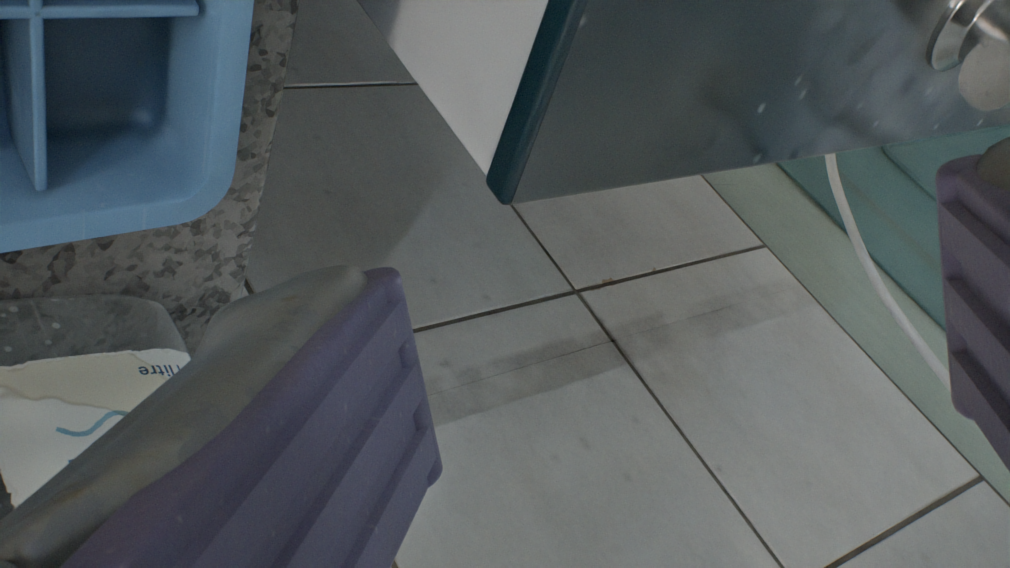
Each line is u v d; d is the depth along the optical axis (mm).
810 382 627
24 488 267
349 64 681
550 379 537
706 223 716
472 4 286
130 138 283
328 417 55
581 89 271
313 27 696
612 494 496
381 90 674
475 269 578
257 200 342
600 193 690
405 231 578
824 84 352
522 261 601
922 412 651
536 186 287
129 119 285
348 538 58
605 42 264
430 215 598
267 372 55
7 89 260
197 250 341
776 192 809
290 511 51
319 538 53
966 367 62
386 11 321
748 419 578
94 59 272
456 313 545
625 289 621
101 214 265
